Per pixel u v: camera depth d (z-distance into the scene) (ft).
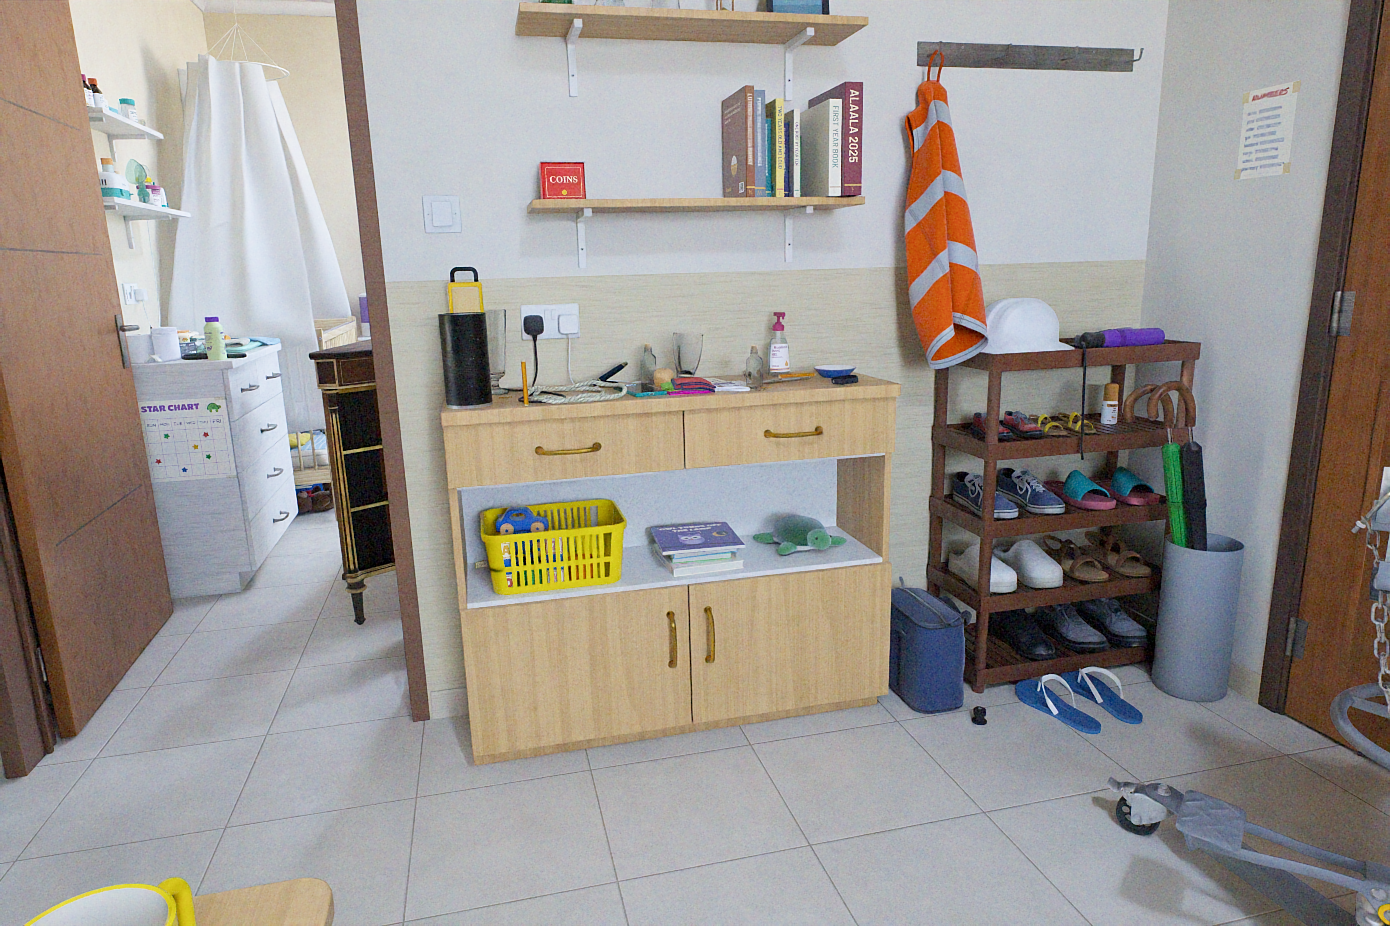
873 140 7.475
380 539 9.765
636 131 6.994
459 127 6.677
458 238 6.846
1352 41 6.249
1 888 5.632
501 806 6.350
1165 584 7.612
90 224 8.745
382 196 6.652
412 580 7.309
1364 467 6.447
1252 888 5.325
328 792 6.582
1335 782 6.360
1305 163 6.702
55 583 7.312
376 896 5.465
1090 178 8.042
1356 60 6.232
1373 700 6.521
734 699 7.073
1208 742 6.925
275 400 12.553
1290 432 7.009
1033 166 7.880
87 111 8.931
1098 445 7.529
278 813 6.341
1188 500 7.200
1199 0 7.530
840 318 7.749
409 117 6.580
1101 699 7.502
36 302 7.424
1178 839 5.789
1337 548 6.704
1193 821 4.559
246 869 5.749
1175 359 7.530
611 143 6.968
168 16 14.178
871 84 7.367
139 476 9.475
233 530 10.682
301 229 17.293
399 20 6.427
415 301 6.869
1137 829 5.874
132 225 11.931
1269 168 7.001
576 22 6.234
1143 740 6.979
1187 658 7.504
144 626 9.228
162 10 13.906
